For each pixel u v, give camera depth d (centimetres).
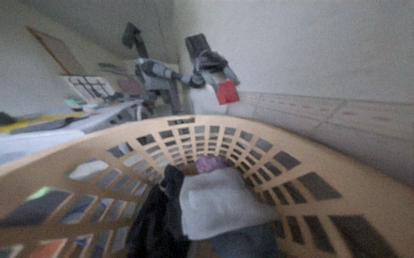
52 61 117.0
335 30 13.2
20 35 95.1
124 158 20.9
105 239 27.2
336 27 13.1
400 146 10.7
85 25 138.4
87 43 181.4
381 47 10.7
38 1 99.1
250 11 23.9
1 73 78.8
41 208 27.9
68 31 148.3
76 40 158.7
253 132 25.0
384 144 11.5
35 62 101.3
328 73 14.7
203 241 18.0
